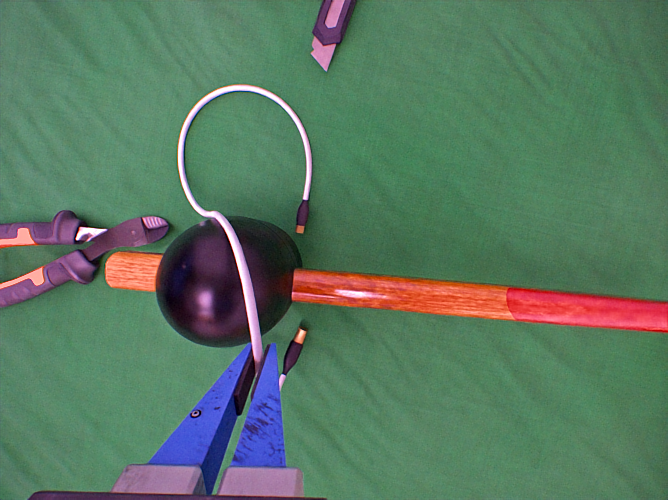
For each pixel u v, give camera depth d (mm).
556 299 219
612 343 289
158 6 277
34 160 291
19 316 304
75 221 279
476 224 284
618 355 289
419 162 281
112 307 300
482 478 303
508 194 281
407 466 304
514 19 269
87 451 313
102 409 309
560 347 290
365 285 221
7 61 285
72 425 311
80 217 294
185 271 179
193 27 277
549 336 290
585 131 275
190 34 278
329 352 297
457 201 283
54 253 298
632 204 278
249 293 153
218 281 178
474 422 299
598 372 291
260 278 191
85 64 283
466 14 270
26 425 313
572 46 269
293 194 286
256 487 92
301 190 286
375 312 293
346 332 295
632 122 273
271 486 92
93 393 308
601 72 270
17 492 319
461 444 301
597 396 293
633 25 267
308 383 300
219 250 184
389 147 281
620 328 221
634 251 282
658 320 217
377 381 298
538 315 218
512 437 299
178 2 276
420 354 295
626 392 292
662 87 270
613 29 267
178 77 281
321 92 279
